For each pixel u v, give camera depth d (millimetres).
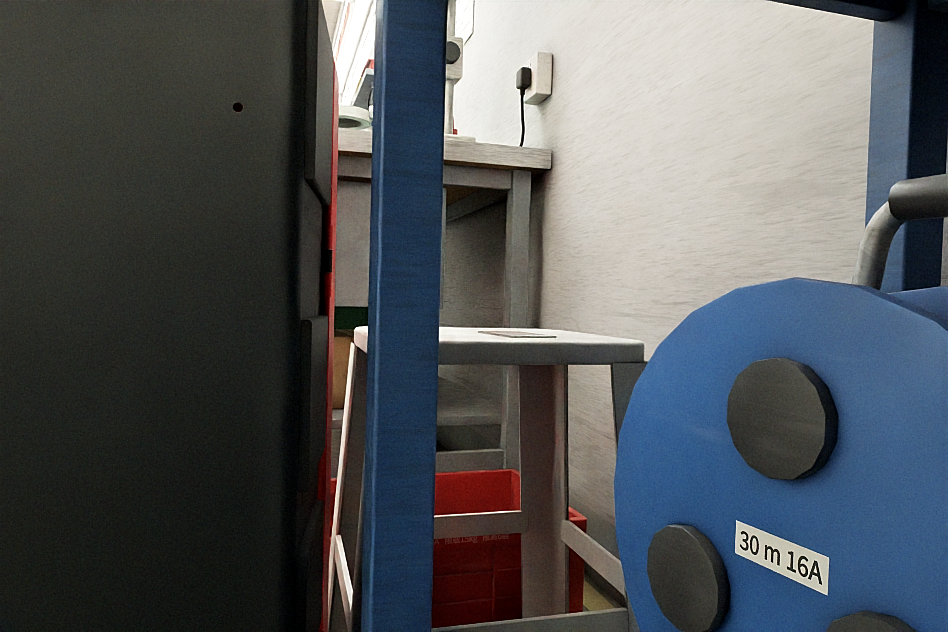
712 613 325
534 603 930
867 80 644
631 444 396
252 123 411
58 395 401
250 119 411
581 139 1250
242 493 417
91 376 403
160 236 406
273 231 415
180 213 407
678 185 945
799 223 725
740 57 823
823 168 694
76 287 401
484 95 1847
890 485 254
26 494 400
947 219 565
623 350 633
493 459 1404
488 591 944
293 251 419
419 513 415
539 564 926
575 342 621
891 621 248
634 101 1066
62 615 405
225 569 417
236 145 410
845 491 271
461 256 2045
